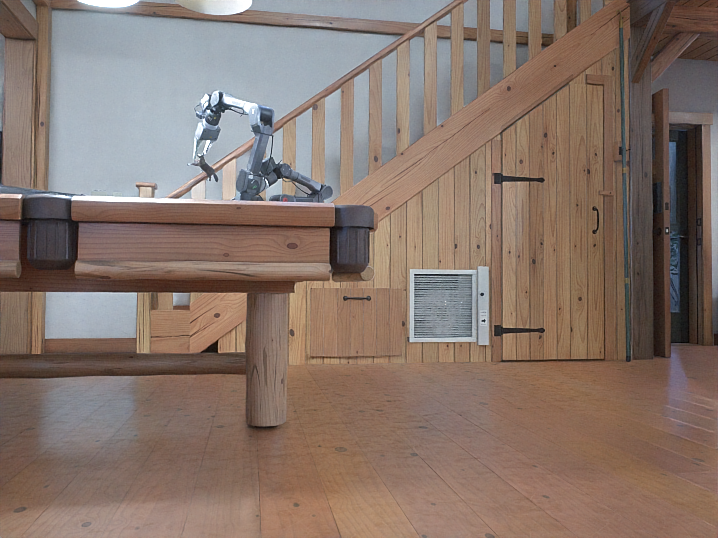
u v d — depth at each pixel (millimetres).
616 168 4761
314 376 3749
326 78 5401
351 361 4375
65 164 5021
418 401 2953
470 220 4551
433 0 5584
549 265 4622
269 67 5320
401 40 4490
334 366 4221
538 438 2244
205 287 2330
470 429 2379
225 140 5241
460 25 4571
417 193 4479
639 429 2397
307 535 1359
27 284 2226
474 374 3876
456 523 1433
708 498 1614
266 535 1358
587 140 4702
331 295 4343
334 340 4338
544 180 4631
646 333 4749
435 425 2444
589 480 1759
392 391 3230
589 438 2249
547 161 4643
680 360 4694
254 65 5299
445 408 2787
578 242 4667
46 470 1822
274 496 1609
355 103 5438
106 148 5078
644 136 4792
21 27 4641
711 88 6036
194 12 5183
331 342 4334
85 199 2044
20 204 2015
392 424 2457
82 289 2257
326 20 5369
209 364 2654
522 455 2016
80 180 5037
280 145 5317
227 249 2152
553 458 1983
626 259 4631
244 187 2507
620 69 4719
